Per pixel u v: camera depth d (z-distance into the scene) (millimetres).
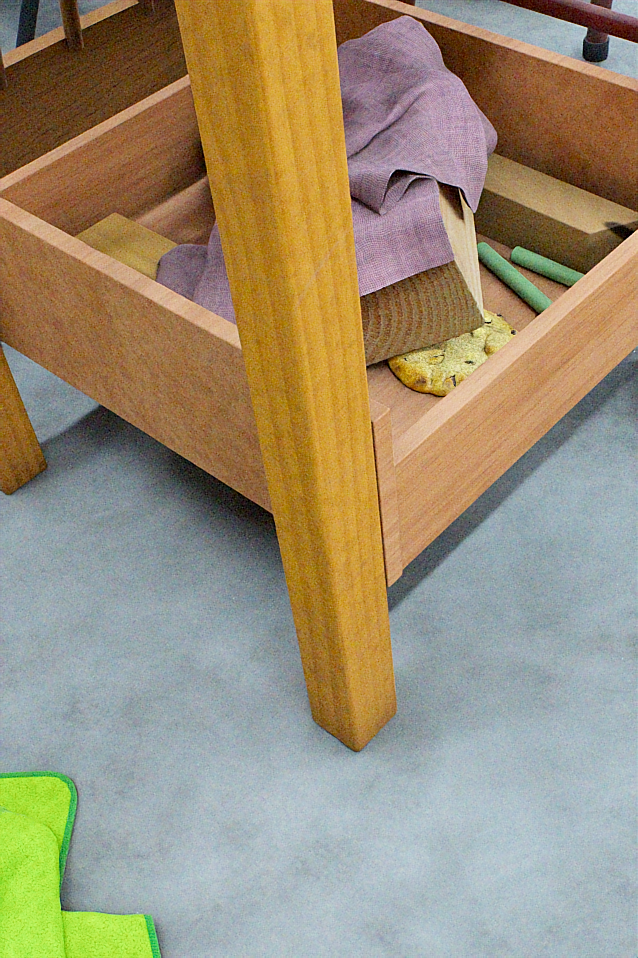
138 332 629
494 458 647
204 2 369
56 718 715
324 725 693
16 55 871
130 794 677
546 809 657
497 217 781
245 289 457
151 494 838
